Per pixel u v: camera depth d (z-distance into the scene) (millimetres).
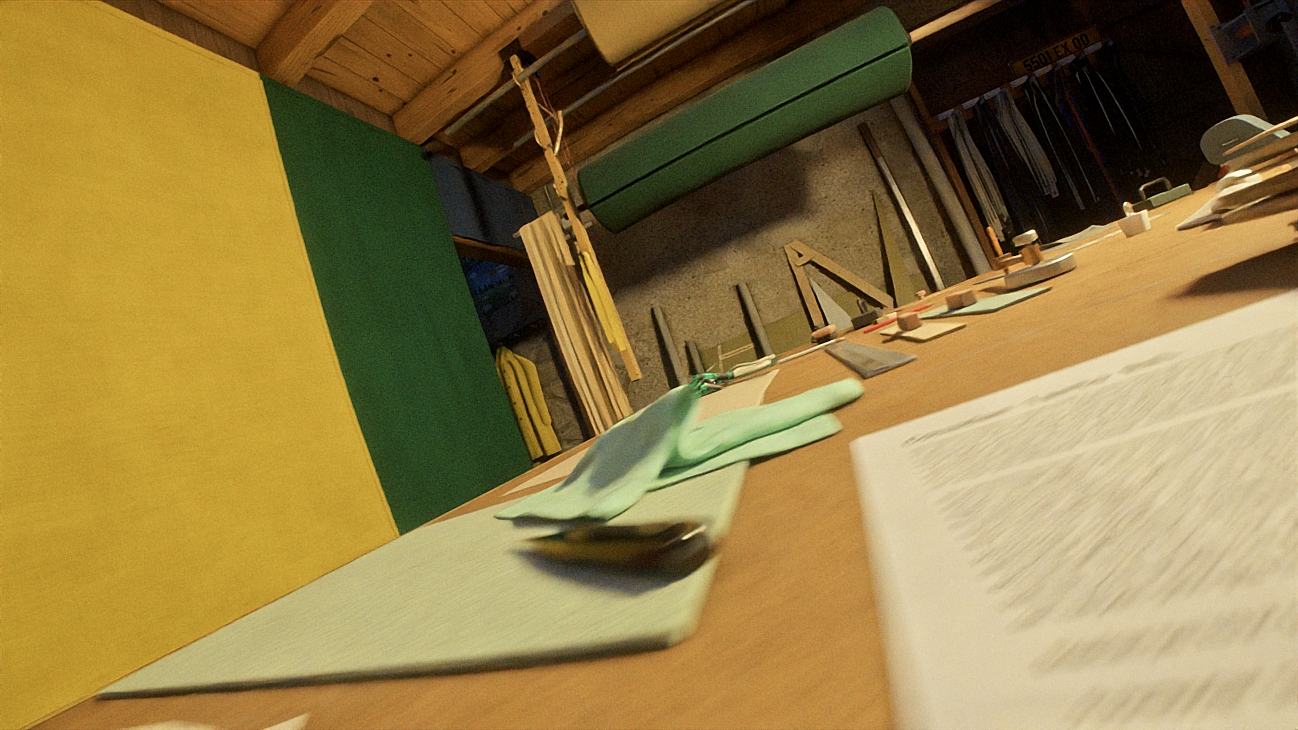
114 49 1034
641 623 98
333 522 1193
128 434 844
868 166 2532
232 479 1012
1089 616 54
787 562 109
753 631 86
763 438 247
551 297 1921
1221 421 80
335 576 314
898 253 2444
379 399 1507
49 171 848
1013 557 73
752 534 135
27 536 669
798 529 126
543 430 3271
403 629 146
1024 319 292
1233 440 73
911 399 216
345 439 1329
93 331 843
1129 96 1959
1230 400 86
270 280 1265
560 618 115
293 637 182
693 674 79
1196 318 145
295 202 1436
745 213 2793
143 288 958
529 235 1934
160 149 1086
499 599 146
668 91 2734
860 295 2606
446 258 2120
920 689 55
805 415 255
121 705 175
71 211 865
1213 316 139
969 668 55
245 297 1181
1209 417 84
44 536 690
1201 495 64
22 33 861
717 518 151
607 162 1738
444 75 2036
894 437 168
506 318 3429
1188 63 2102
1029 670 50
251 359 1142
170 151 1108
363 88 1925
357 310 1550
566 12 1802
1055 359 175
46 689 621
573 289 1894
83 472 769
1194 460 73
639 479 217
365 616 179
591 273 1798
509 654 104
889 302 2477
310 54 1483
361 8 1406
